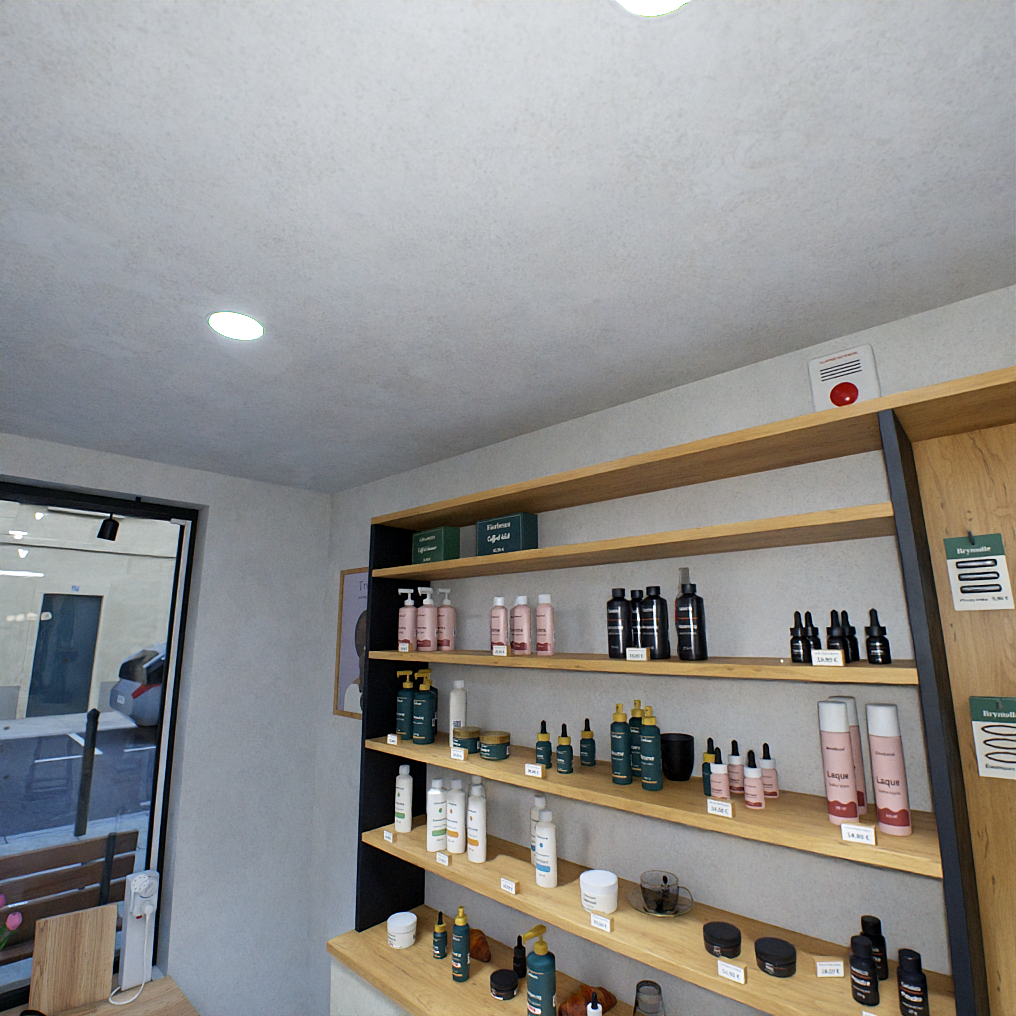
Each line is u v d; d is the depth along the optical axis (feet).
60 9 1.776
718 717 4.209
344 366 4.467
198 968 6.351
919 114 2.217
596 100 2.190
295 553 8.164
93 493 6.649
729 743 4.121
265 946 6.951
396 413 5.465
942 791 2.597
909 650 3.462
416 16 1.862
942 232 2.920
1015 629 3.085
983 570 3.069
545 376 4.687
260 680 7.493
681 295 3.535
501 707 5.693
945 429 3.349
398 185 2.622
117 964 6.073
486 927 5.363
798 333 3.995
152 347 4.099
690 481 4.552
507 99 2.184
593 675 5.019
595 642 5.061
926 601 2.846
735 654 4.202
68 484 6.219
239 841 6.950
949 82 2.070
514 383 4.818
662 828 4.355
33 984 5.186
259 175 2.539
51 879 6.535
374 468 7.339
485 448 6.487
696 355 4.331
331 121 2.268
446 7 1.834
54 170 2.453
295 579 8.101
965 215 2.787
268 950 6.968
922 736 3.340
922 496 3.504
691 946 3.479
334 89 2.126
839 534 3.544
